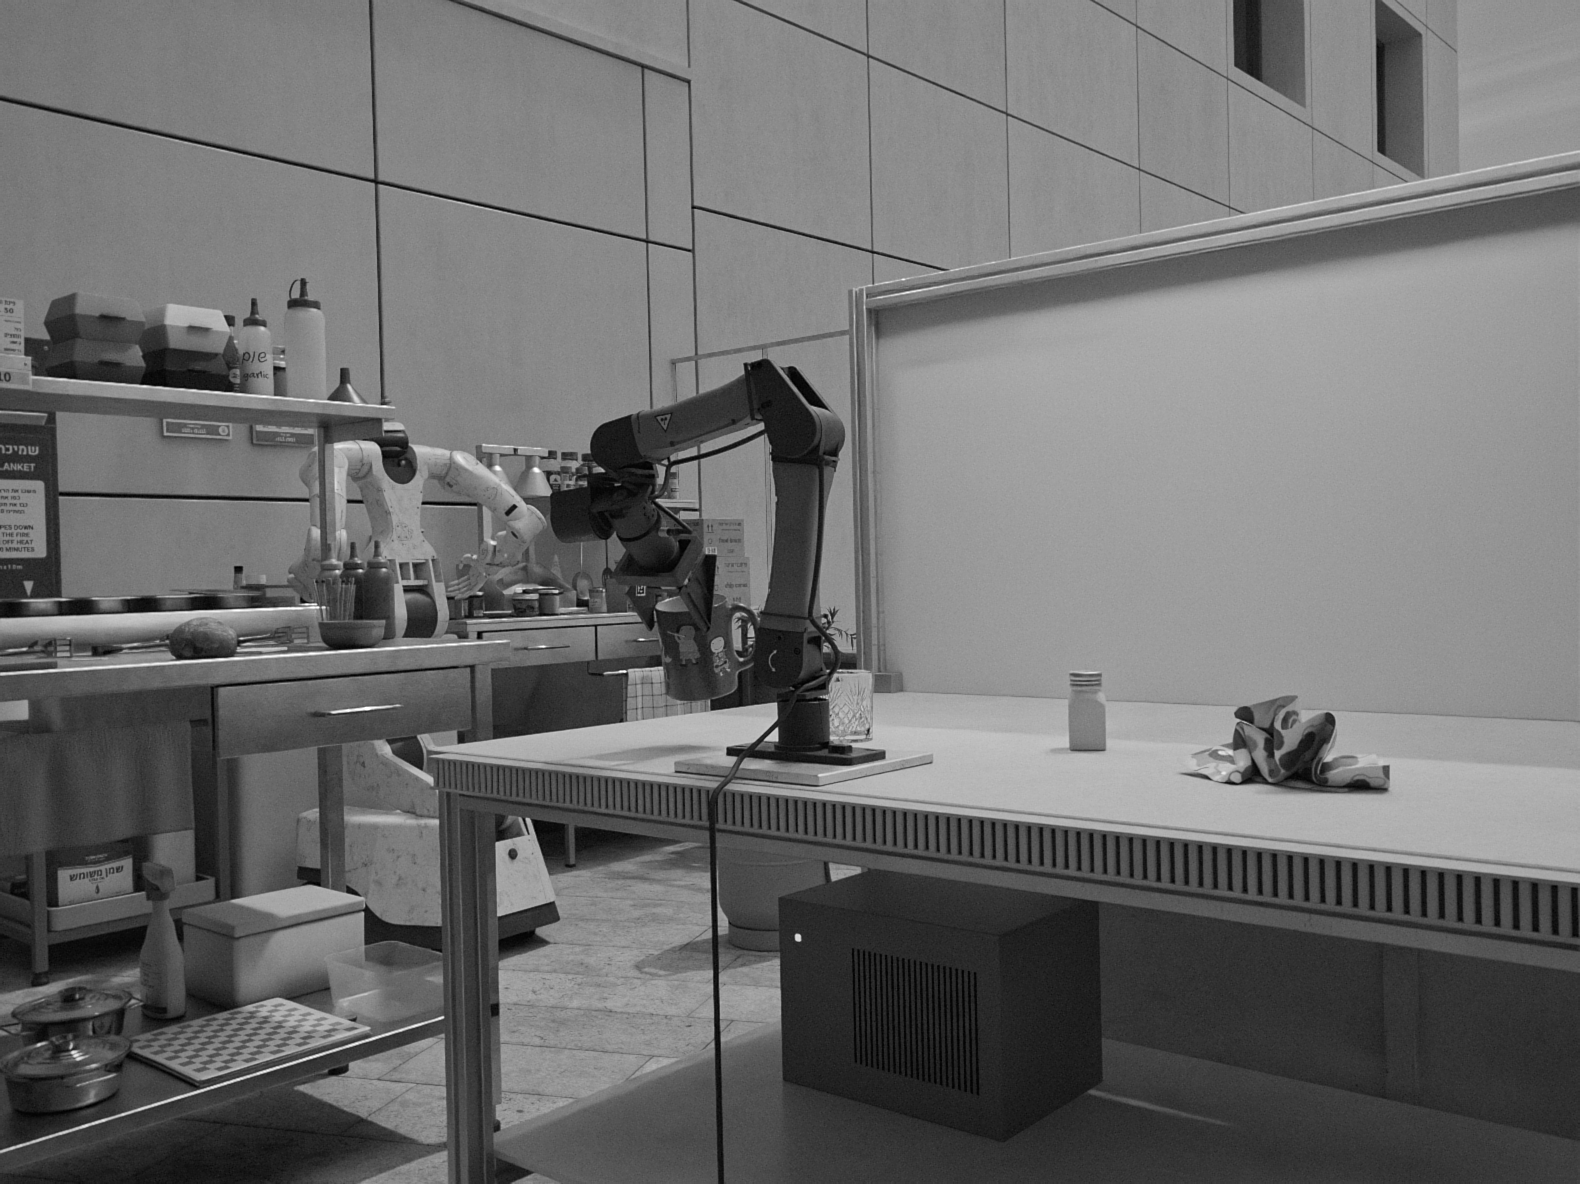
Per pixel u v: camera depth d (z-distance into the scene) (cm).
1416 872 106.1
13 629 229.5
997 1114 190.9
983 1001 191.9
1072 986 205.2
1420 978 213.5
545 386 563.3
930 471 257.8
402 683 241.8
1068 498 239.7
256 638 254.1
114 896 381.8
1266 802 132.7
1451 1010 210.7
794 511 160.8
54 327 244.4
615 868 489.3
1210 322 222.7
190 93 455.7
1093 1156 185.5
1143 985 243.8
